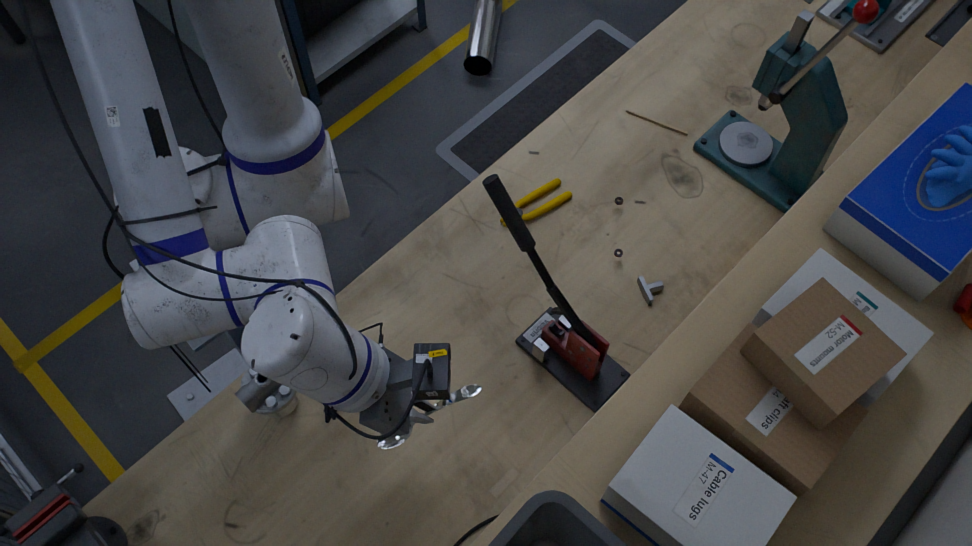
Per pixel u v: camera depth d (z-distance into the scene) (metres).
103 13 0.893
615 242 1.441
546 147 1.539
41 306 2.378
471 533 1.199
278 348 0.884
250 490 1.232
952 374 0.737
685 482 0.635
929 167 0.771
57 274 2.429
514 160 1.525
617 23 2.919
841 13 1.688
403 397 1.080
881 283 0.781
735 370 0.679
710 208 1.475
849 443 0.706
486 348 1.343
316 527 1.206
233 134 1.231
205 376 2.262
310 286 0.954
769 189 1.469
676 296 1.390
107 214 2.530
